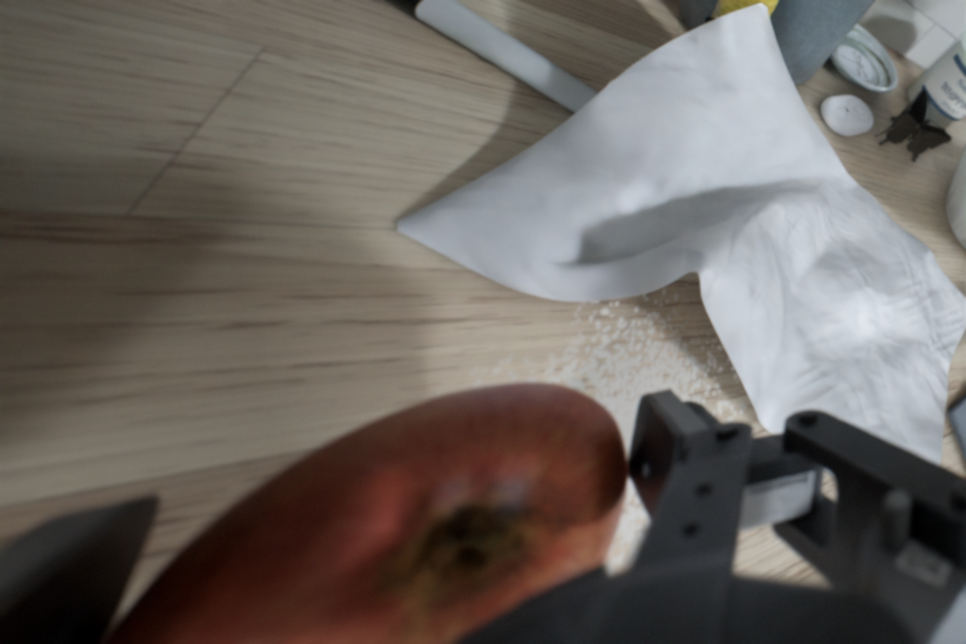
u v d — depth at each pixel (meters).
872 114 0.378
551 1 0.205
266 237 0.112
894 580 0.057
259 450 0.098
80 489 0.083
